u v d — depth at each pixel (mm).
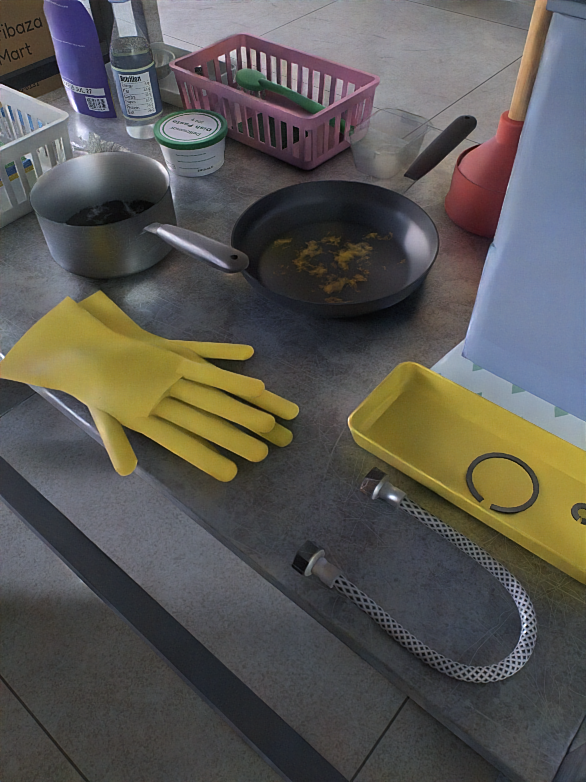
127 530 712
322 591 495
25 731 579
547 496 543
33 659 621
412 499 548
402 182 798
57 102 1065
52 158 830
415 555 514
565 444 551
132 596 485
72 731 578
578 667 454
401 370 619
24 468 770
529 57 680
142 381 611
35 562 689
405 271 747
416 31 1653
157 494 742
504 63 1512
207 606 653
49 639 634
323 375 645
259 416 569
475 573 503
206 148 869
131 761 562
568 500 540
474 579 499
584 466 550
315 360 659
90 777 554
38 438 800
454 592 493
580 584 495
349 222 814
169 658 454
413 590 494
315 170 906
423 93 1416
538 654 461
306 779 403
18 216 834
